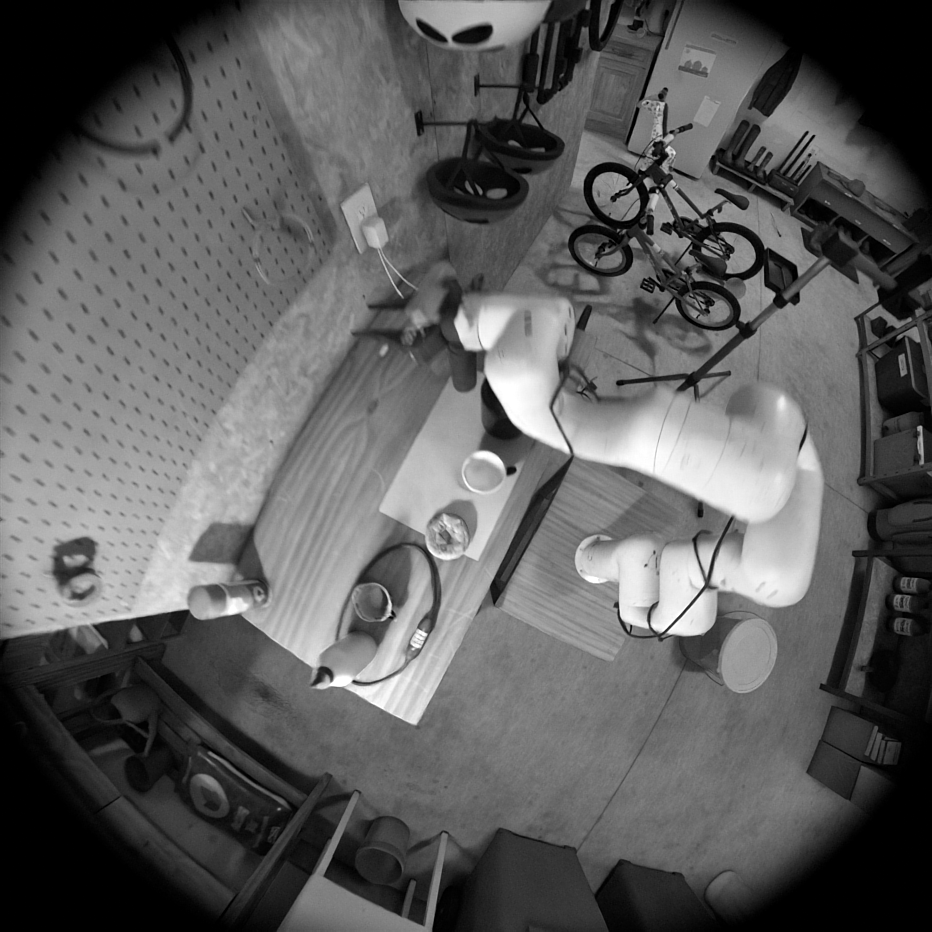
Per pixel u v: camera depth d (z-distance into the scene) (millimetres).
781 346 1758
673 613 425
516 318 353
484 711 1326
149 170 202
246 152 280
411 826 1161
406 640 632
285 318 540
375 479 712
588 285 1850
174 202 243
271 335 529
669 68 1484
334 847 847
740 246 1995
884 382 1504
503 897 757
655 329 1772
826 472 1539
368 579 663
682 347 1743
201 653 1378
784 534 255
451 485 705
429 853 1116
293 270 474
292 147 345
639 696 1312
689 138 1888
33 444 206
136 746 1000
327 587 659
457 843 1133
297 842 1068
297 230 432
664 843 1077
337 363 771
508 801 1196
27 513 214
